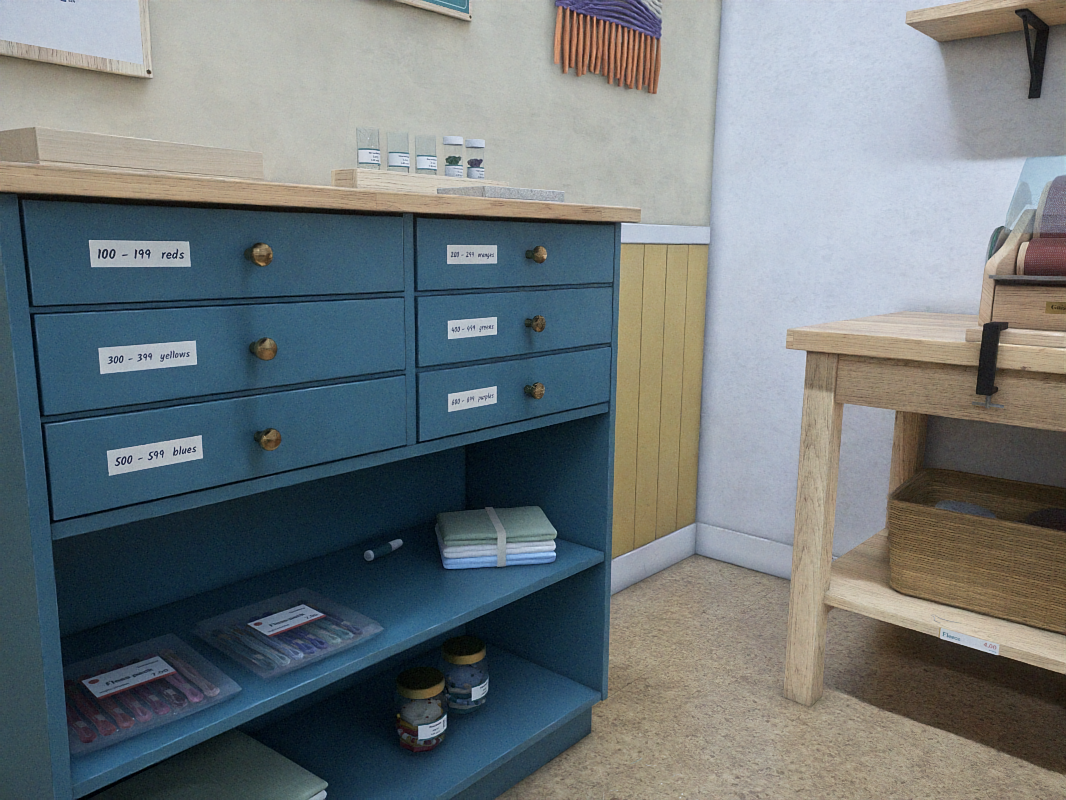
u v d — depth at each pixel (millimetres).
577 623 1658
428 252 1166
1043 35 1898
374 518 1640
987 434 2079
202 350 941
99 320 857
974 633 1596
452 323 1216
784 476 2438
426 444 1215
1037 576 1596
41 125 1161
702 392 2577
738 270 2448
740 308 2459
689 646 2045
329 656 1180
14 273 797
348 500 1587
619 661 1967
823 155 2249
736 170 2413
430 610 1329
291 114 1434
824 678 1907
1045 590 1596
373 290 1105
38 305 816
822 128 2242
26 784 941
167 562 1339
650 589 2377
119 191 827
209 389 953
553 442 1637
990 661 2002
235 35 1346
